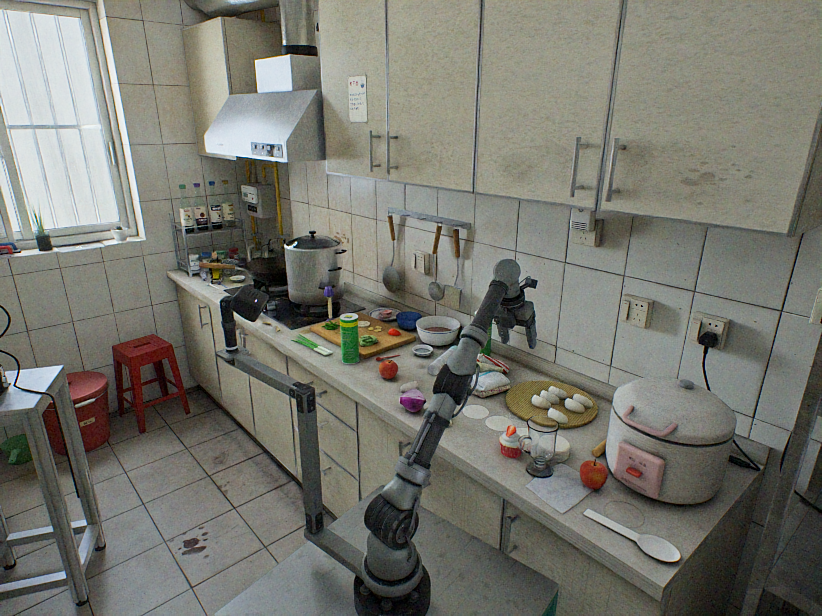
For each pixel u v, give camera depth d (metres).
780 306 1.297
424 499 1.664
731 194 1.036
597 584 1.206
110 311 2.985
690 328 1.444
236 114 2.402
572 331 1.768
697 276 1.428
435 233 2.113
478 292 2.057
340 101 1.923
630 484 1.257
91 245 2.899
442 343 2.072
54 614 1.882
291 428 2.338
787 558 1.101
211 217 3.061
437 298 2.220
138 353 2.865
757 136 0.983
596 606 1.224
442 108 1.555
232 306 1.211
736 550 1.433
